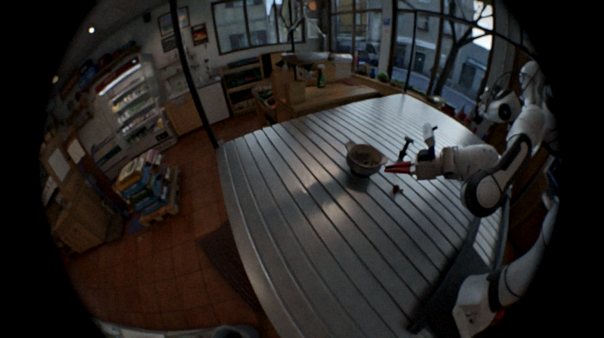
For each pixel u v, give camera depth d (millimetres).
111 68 1014
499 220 251
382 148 659
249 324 639
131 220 1164
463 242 276
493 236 224
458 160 244
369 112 946
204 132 2641
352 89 1253
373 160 557
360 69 2454
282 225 426
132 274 667
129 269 693
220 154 694
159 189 1216
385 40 1902
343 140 716
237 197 520
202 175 1771
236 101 3177
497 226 240
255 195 510
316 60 859
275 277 314
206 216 1334
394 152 634
